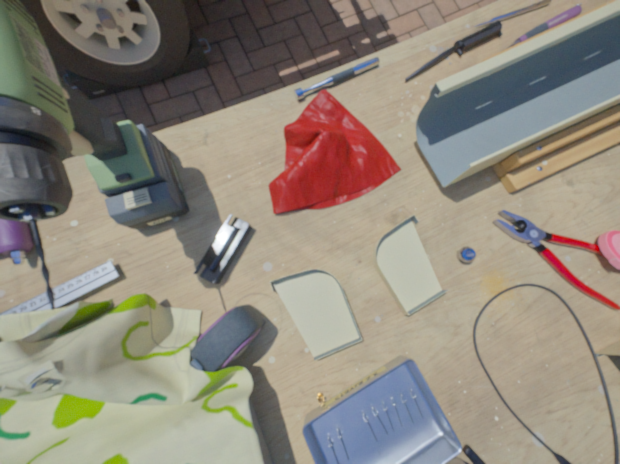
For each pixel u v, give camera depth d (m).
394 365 0.343
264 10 1.572
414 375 0.360
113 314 0.302
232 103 1.435
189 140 0.425
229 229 0.376
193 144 0.424
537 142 0.407
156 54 1.301
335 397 0.344
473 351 0.381
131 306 0.315
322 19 1.586
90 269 0.375
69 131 0.231
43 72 0.220
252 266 0.388
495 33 0.494
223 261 0.366
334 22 1.592
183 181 0.410
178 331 0.356
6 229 0.356
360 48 1.559
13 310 0.349
